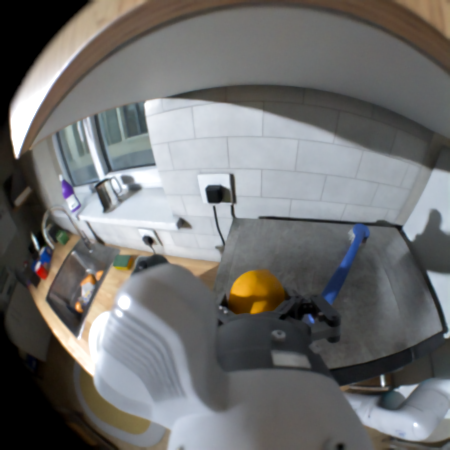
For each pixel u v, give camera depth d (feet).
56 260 1.362
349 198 1.318
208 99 0.837
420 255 1.097
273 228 1.227
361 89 0.441
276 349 0.187
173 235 1.714
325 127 0.954
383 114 0.824
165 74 0.255
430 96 0.175
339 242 1.148
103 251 1.843
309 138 1.016
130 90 0.276
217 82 0.590
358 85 0.387
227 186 1.254
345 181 1.216
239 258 1.009
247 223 1.254
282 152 1.095
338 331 0.353
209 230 1.632
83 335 0.801
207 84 0.611
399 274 0.925
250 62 0.283
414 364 0.745
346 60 0.189
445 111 0.201
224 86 0.785
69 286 1.410
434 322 0.608
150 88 0.362
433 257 0.934
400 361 0.498
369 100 0.687
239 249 1.063
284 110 0.898
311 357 0.188
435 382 0.258
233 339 0.213
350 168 1.138
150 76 0.226
